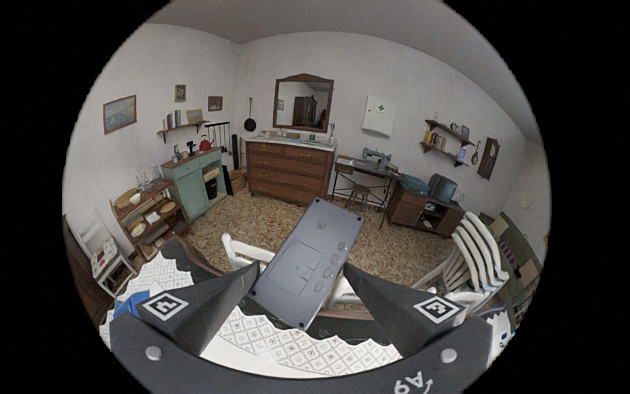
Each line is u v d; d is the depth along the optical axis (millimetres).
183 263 380
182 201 1331
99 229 397
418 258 1450
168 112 971
